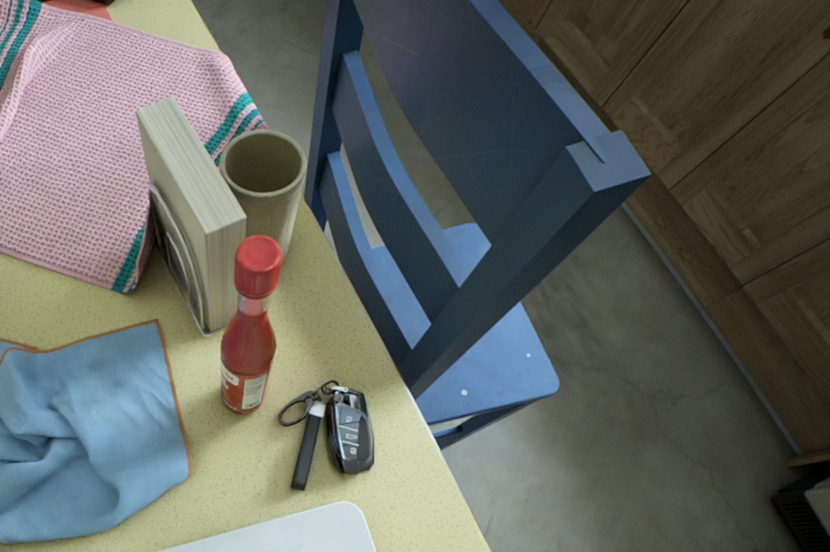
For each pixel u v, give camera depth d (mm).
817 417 1016
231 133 445
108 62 480
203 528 351
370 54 1479
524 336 702
